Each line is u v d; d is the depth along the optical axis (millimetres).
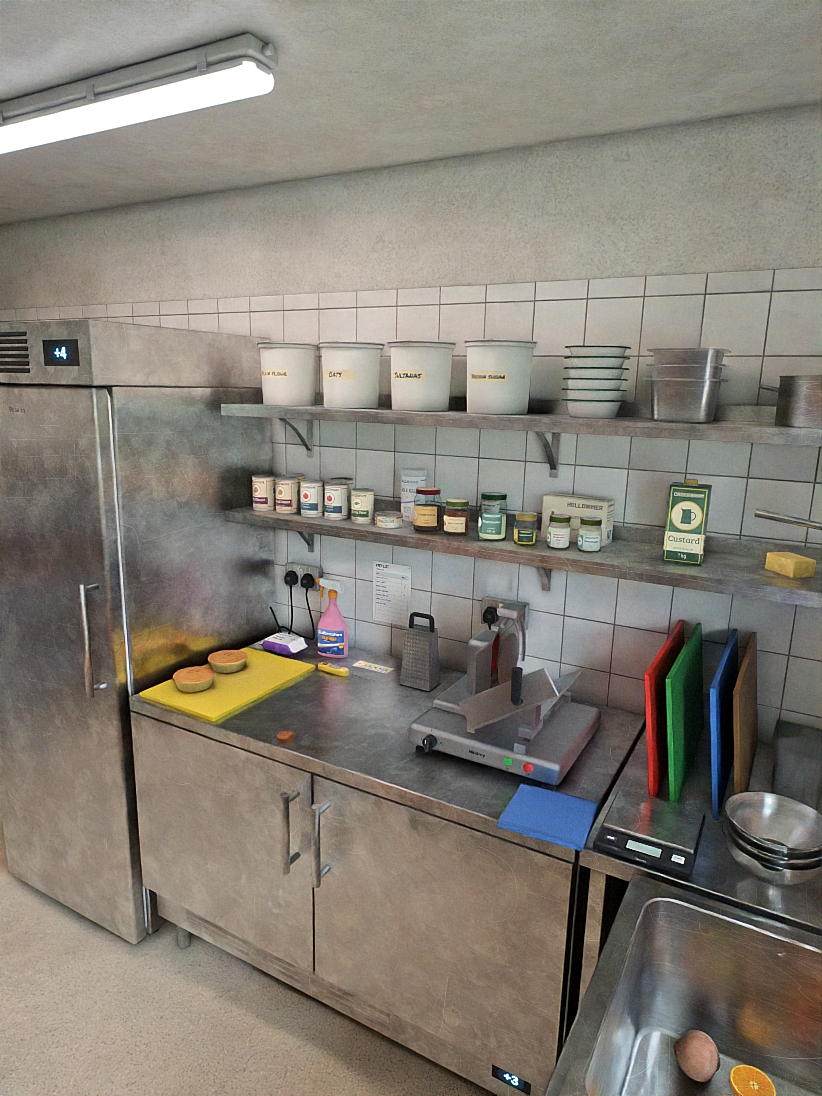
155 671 2208
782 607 1833
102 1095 1847
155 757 2082
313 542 2547
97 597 2045
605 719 2021
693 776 1731
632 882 1351
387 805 1681
